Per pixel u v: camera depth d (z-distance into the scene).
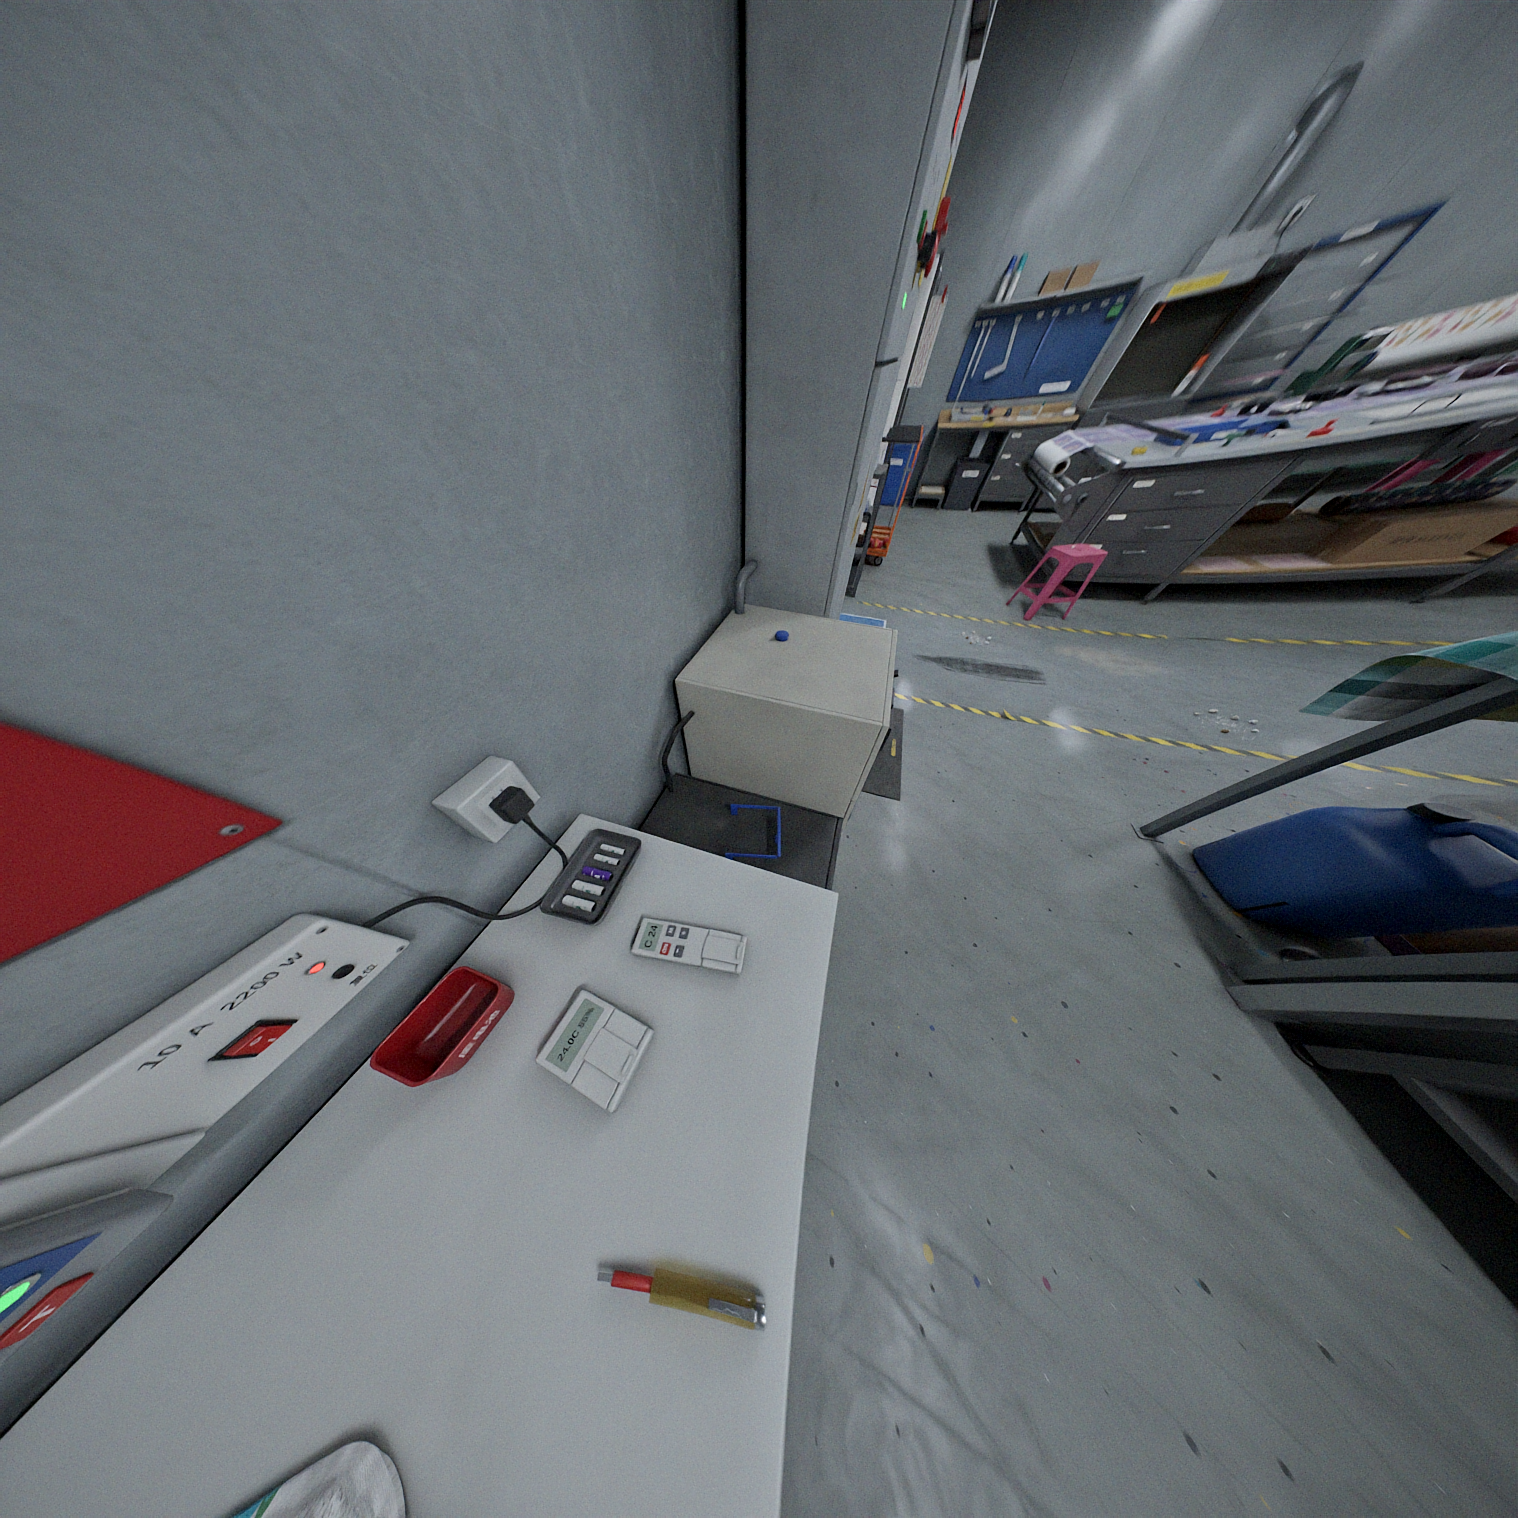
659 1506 0.304
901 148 0.690
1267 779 1.392
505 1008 0.443
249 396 0.281
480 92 0.384
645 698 0.806
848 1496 0.786
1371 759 2.069
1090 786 1.887
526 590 0.463
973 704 2.339
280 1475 0.320
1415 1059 1.088
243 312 0.280
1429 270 4.587
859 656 0.984
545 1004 0.456
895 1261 0.901
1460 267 4.579
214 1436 0.330
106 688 0.260
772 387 0.874
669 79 0.578
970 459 5.623
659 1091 0.407
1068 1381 0.862
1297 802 1.866
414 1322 0.340
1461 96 4.213
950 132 0.862
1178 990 1.294
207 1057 0.323
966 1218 0.944
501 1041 0.434
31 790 0.248
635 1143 0.384
